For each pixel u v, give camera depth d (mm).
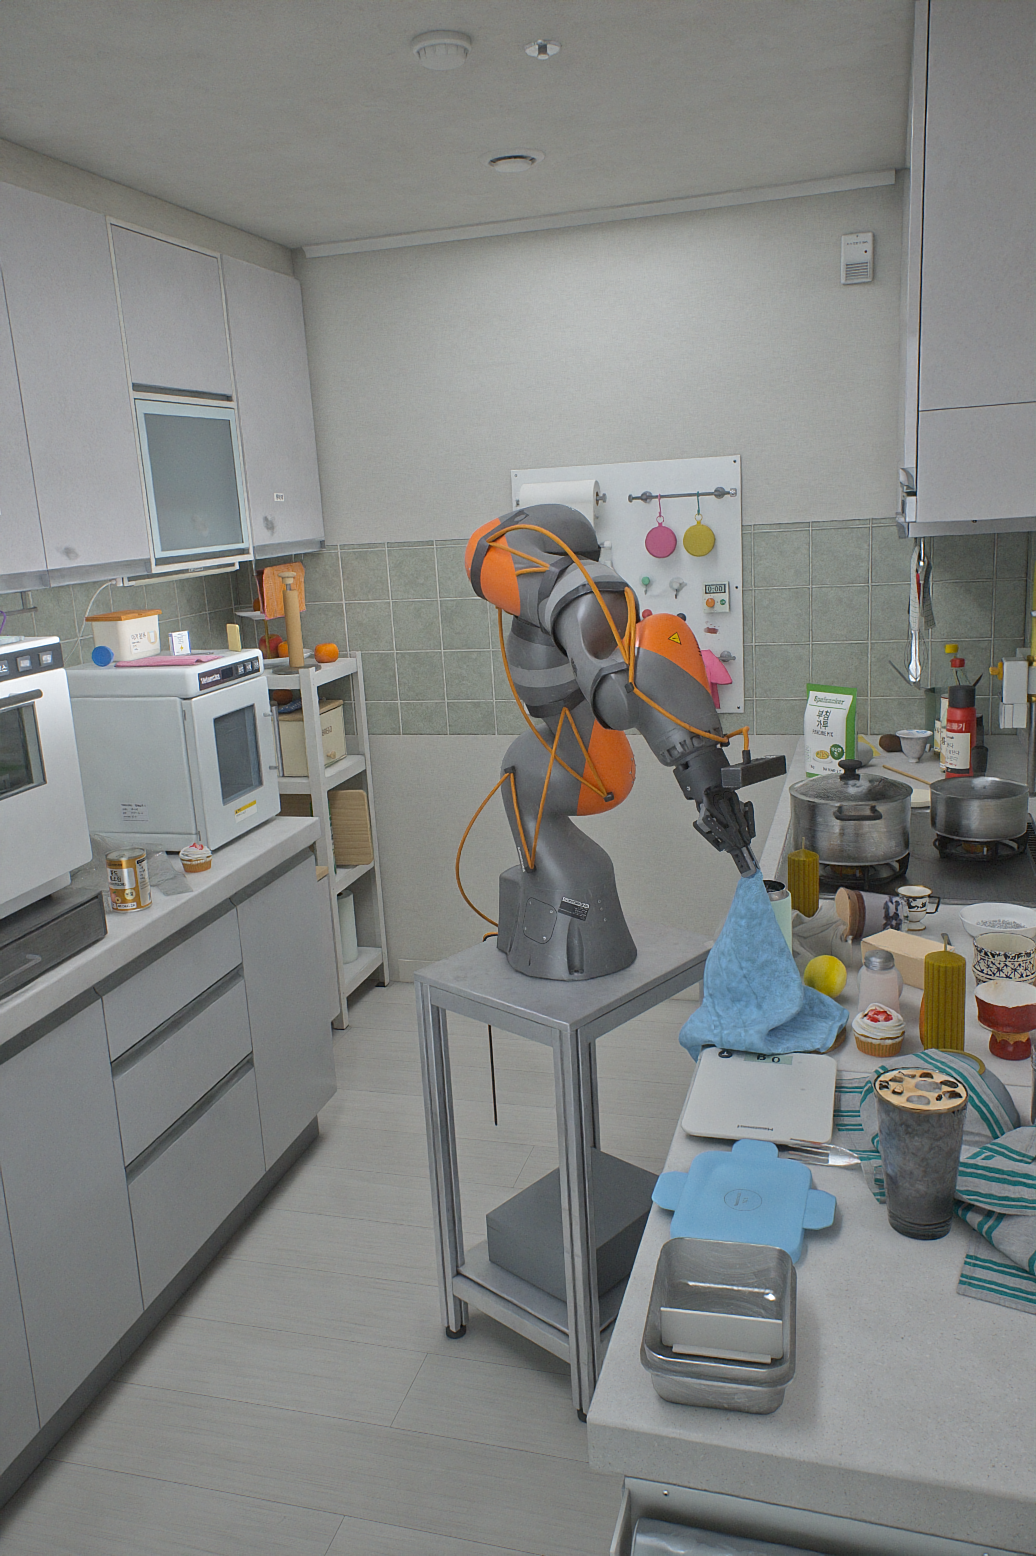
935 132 1819
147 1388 2307
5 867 1957
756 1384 982
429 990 2213
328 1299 2523
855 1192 1296
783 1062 1549
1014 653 3356
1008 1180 1259
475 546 1906
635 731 3709
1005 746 3278
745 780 1567
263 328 3437
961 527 2534
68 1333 2107
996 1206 1234
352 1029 3788
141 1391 2300
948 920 2051
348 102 2361
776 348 3347
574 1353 2133
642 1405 1017
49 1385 2063
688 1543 995
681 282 3377
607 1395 1030
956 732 2878
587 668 1671
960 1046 1547
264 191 2986
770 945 1634
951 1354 1057
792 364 3345
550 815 2156
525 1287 2287
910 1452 956
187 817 2663
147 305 2909
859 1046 1604
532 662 2005
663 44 2155
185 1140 2446
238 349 3300
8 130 2433
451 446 3666
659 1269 1113
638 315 3429
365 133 2563
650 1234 1243
